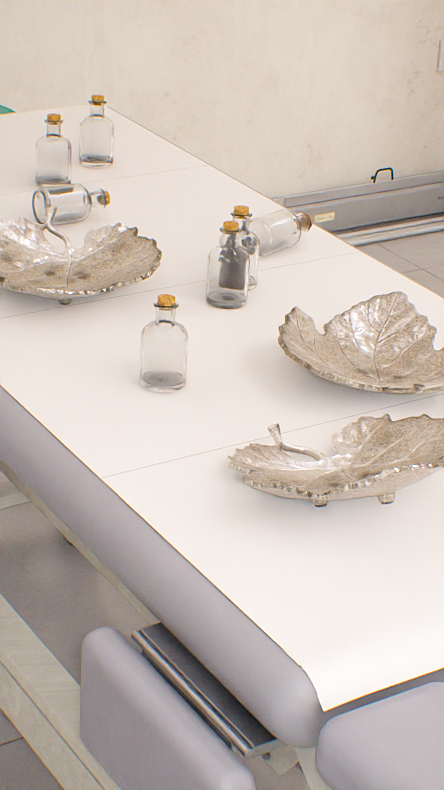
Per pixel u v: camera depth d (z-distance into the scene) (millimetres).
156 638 1454
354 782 1211
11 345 1810
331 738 1237
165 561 1441
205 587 1401
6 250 1980
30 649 1979
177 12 3806
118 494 1529
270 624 1351
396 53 4203
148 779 1393
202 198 2279
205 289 1985
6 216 2172
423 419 1603
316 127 4162
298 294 1987
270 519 1503
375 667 1317
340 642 1332
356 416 1701
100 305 1924
